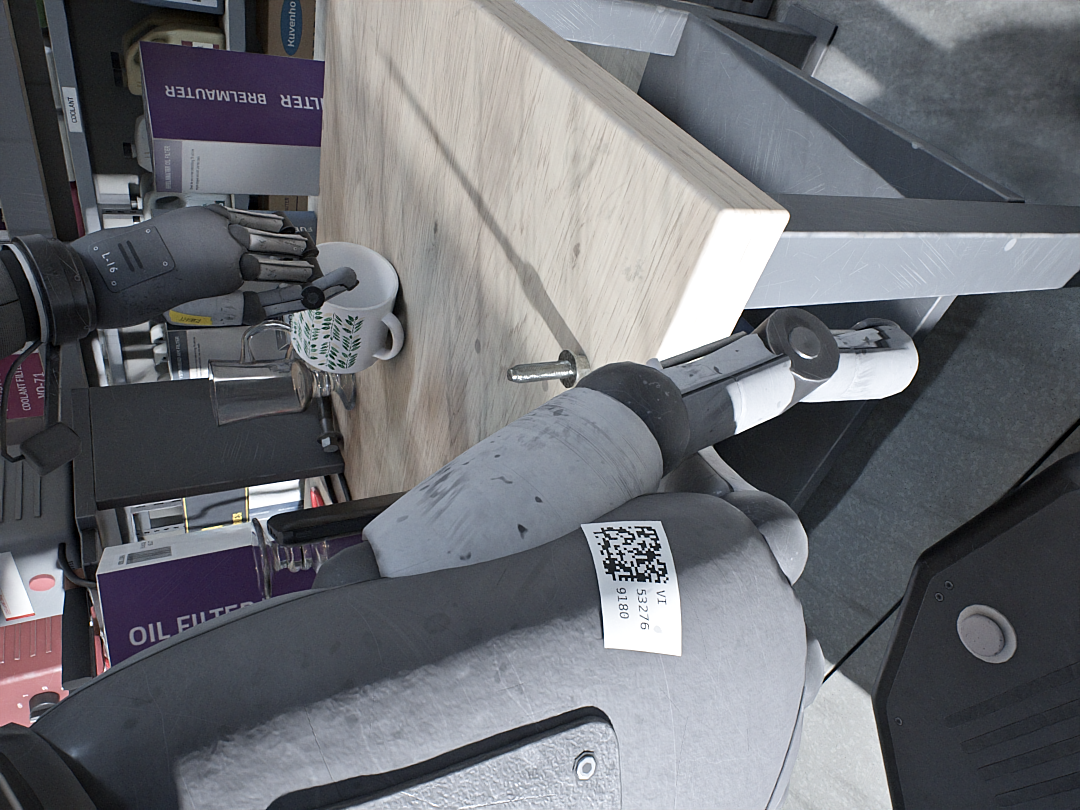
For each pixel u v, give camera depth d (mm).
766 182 762
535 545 92
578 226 378
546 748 78
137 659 78
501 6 456
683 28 842
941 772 633
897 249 435
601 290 367
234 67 862
